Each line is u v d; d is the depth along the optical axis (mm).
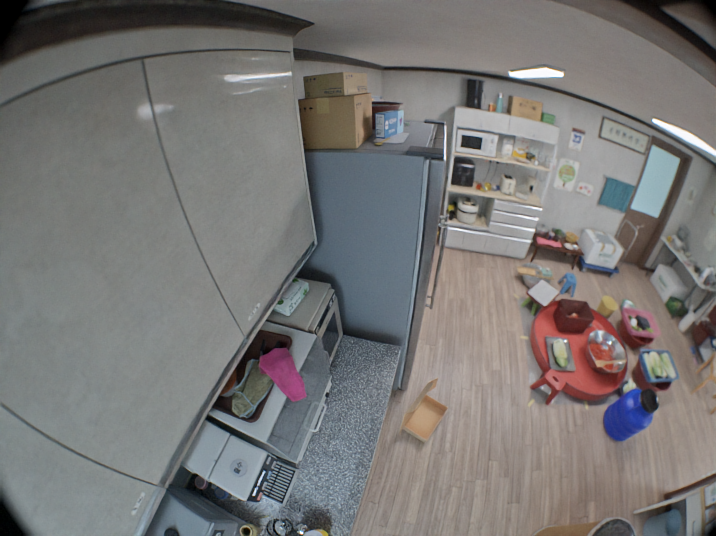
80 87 154
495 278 2954
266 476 601
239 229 579
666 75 269
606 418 1422
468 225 3108
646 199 2408
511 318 2472
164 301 392
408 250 1085
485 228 3061
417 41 905
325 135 904
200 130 397
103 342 266
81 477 168
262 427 657
